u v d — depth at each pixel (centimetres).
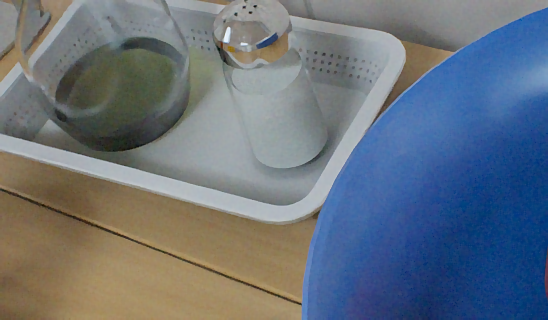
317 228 34.2
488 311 39.5
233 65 45.2
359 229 35.4
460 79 37.9
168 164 52.4
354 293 34.5
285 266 46.9
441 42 57.7
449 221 38.9
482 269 39.9
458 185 38.9
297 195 49.1
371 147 36.1
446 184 38.6
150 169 52.4
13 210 53.2
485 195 39.7
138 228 50.4
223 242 48.6
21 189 54.0
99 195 52.5
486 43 37.9
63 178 53.8
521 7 52.5
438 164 38.2
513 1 52.5
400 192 37.1
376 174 36.3
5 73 60.5
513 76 38.7
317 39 52.1
